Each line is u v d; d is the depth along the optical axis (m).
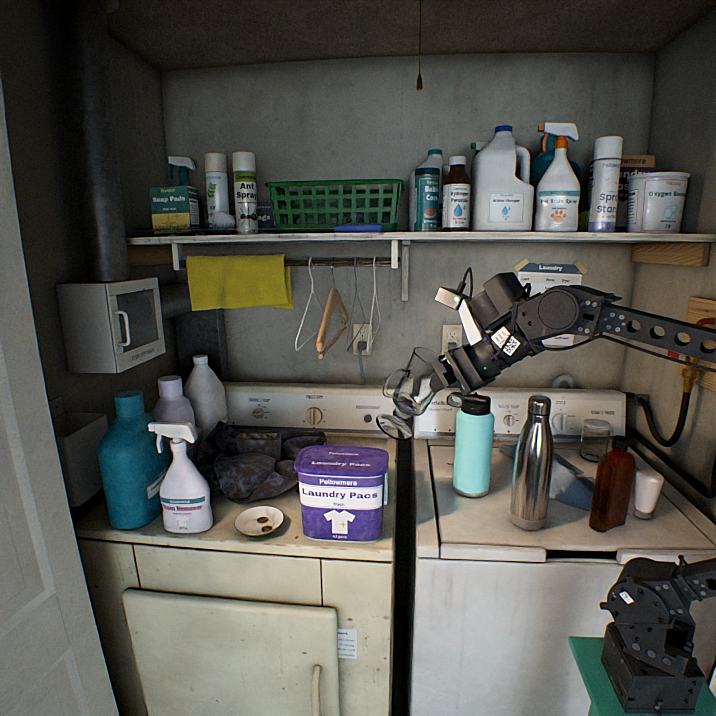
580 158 1.404
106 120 1.032
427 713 1.033
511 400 1.427
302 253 1.568
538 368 1.581
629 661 0.568
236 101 1.467
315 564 0.934
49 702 0.750
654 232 1.100
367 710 1.023
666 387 1.278
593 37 1.223
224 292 1.208
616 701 0.577
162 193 1.300
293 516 1.033
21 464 0.700
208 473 1.084
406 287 1.546
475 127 1.414
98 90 1.005
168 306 1.357
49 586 0.755
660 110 1.293
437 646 0.980
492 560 0.918
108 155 1.049
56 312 1.048
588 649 0.663
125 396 0.980
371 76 1.408
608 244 1.457
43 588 0.747
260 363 1.682
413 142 1.445
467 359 0.654
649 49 1.279
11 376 0.675
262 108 1.465
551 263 1.491
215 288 1.221
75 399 1.118
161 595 0.974
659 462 1.303
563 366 1.570
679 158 1.207
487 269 1.518
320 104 1.444
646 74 1.323
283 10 1.097
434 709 1.027
